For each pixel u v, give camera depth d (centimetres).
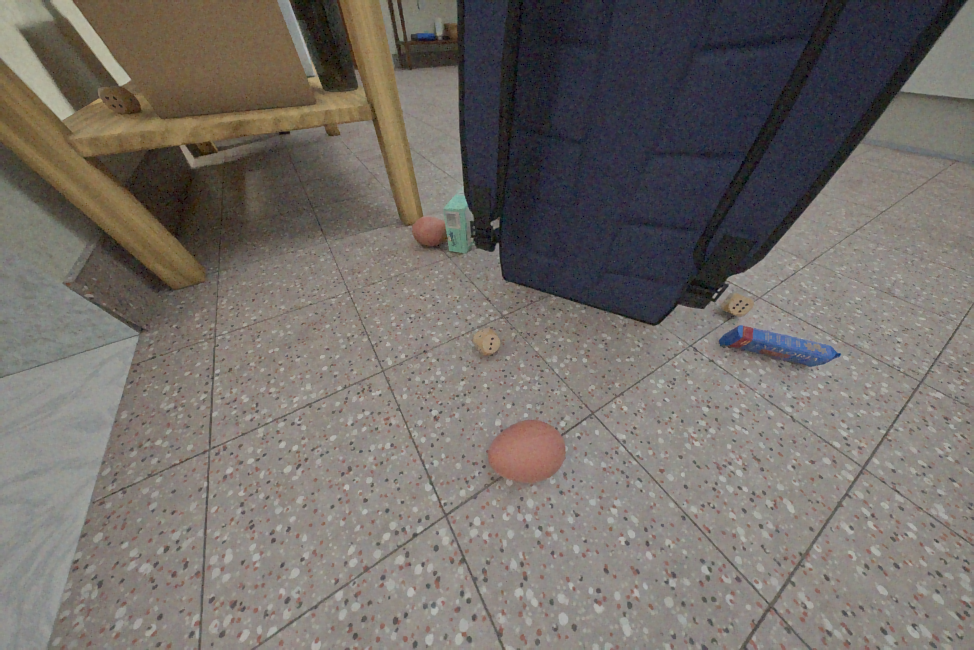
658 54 23.5
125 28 35.1
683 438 31.4
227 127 40.6
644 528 25.9
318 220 66.2
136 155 64.5
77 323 37.8
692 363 38.2
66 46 58.2
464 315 44.6
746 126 24.1
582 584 23.3
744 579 23.5
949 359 38.4
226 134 41.0
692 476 28.8
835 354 34.6
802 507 26.9
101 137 35.6
